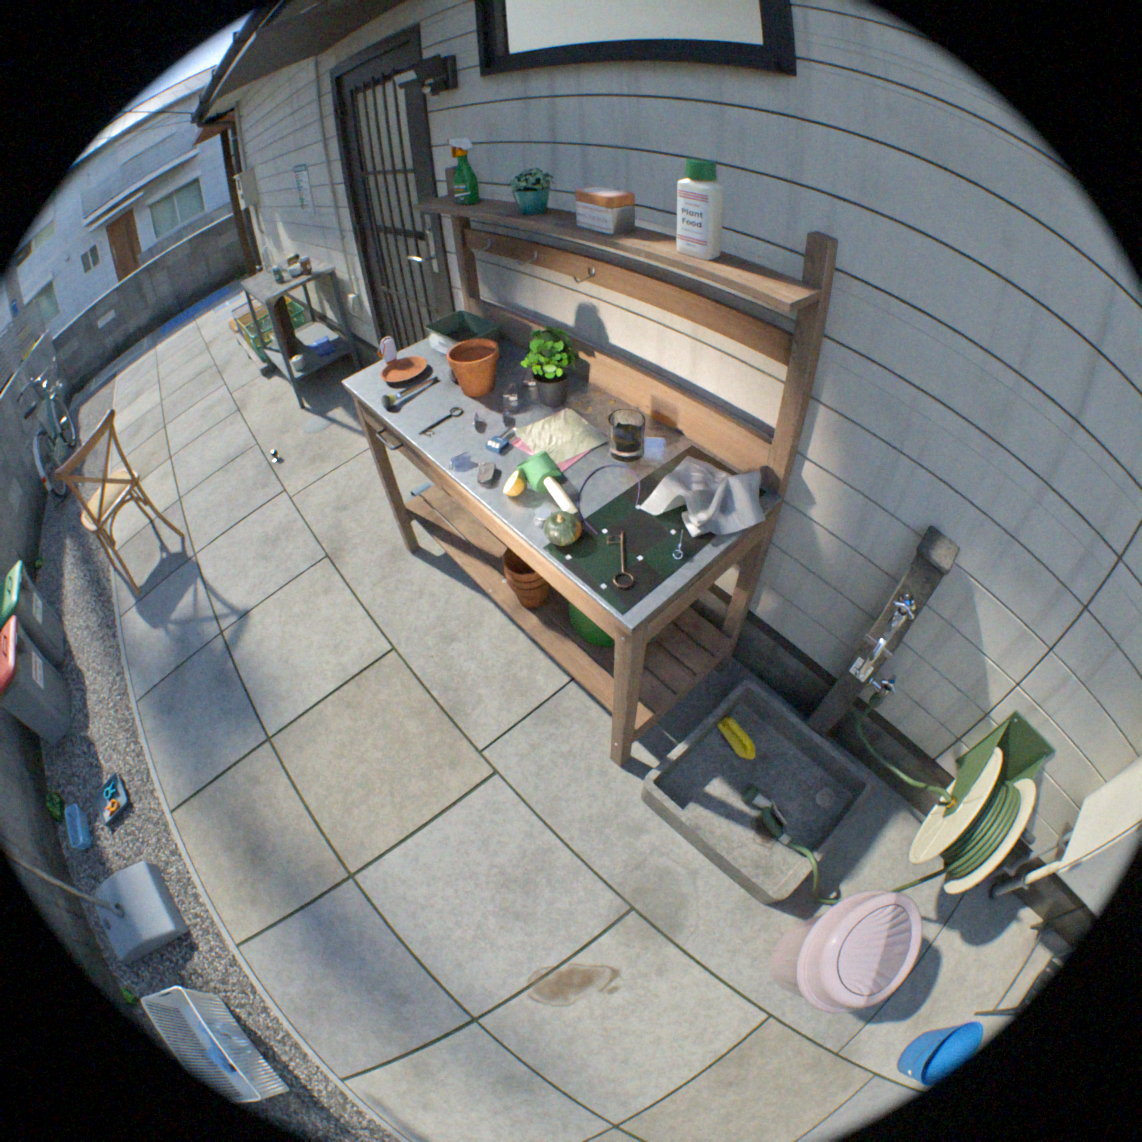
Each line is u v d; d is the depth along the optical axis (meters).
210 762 1.611
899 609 0.969
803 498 1.211
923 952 1.038
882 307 0.772
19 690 1.252
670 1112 0.816
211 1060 0.709
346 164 1.833
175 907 1.183
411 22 0.936
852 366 0.906
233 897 1.279
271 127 2.203
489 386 1.444
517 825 1.515
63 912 0.821
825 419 1.036
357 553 2.226
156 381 3.813
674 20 0.600
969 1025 0.631
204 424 3.082
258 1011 0.987
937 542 0.897
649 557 1.072
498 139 1.177
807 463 1.144
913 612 0.986
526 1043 1.038
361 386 1.555
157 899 1.133
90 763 1.521
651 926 1.287
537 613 1.736
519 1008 1.123
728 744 1.607
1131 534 0.490
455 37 0.934
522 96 0.999
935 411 0.804
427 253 1.858
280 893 1.321
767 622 1.576
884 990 0.718
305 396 3.100
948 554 0.876
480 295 1.750
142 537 2.414
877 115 0.492
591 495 1.190
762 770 1.539
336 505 2.422
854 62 0.425
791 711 1.693
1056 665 0.762
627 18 0.655
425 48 1.032
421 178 1.565
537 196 1.048
